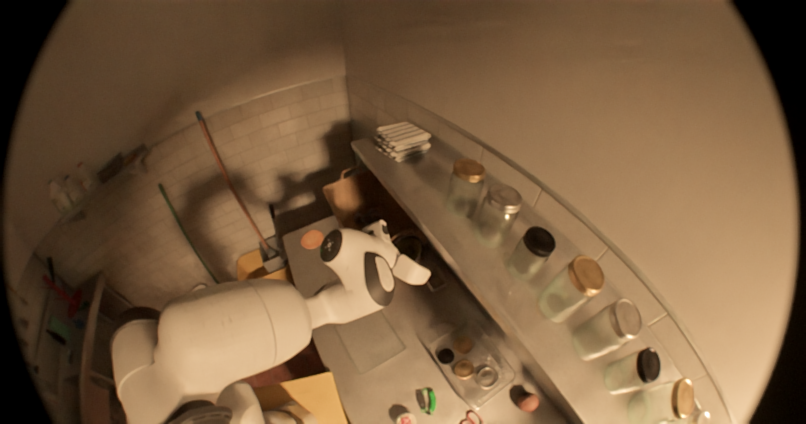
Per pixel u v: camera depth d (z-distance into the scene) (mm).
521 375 676
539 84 361
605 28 187
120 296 1069
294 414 492
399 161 696
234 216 1471
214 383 139
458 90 570
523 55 355
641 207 263
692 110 124
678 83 127
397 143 651
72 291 602
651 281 264
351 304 418
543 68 334
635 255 292
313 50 1061
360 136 1443
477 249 471
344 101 1389
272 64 995
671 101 152
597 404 227
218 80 875
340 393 657
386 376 706
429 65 619
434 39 543
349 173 1808
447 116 660
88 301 620
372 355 759
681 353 185
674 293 215
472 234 499
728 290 103
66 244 508
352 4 820
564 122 352
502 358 731
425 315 869
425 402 630
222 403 265
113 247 882
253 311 189
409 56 679
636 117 220
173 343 117
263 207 1574
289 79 1110
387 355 760
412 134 691
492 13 353
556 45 284
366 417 602
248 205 1490
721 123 84
